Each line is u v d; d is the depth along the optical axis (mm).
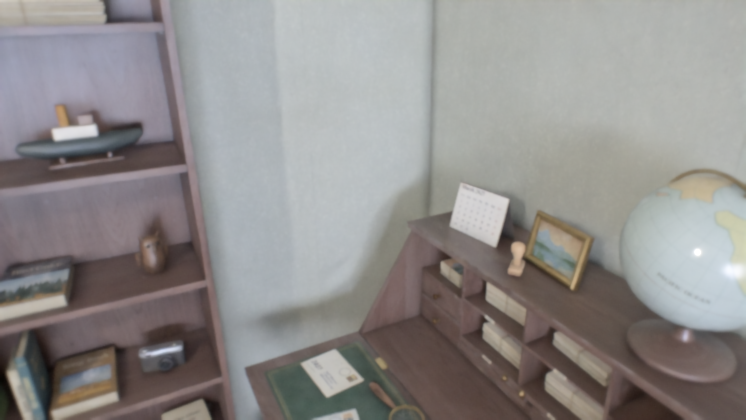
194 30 1362
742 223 723
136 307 1504
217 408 1715
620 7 1063
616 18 1076
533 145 1369
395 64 1675
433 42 1705
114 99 1299
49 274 1259
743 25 863
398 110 1737
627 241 843
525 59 1337
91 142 1167
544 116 1313
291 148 1601
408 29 1655
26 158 1245
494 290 1325
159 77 1331
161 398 1337
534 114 1344
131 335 1525
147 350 1416
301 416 1225
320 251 1777
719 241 724
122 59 1278
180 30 1346
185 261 1387
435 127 1791
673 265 758
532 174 1393
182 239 1502
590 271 1200
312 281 1803
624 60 1077
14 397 1340
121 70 1285
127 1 1243
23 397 1213
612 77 1111
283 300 1773
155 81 1330
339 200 1746
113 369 1389
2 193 1020
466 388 1304
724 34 892
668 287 773
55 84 1230
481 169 1596
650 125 1051
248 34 1429
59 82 1232
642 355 887
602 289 1121
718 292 731
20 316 1142
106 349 1474
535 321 1173
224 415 1616
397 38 1647
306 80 1551
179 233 1491
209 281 1285
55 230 1335
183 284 1267
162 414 1662
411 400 1269
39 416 1235
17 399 1211
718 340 918
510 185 1484
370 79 1650
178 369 1435
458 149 1689
